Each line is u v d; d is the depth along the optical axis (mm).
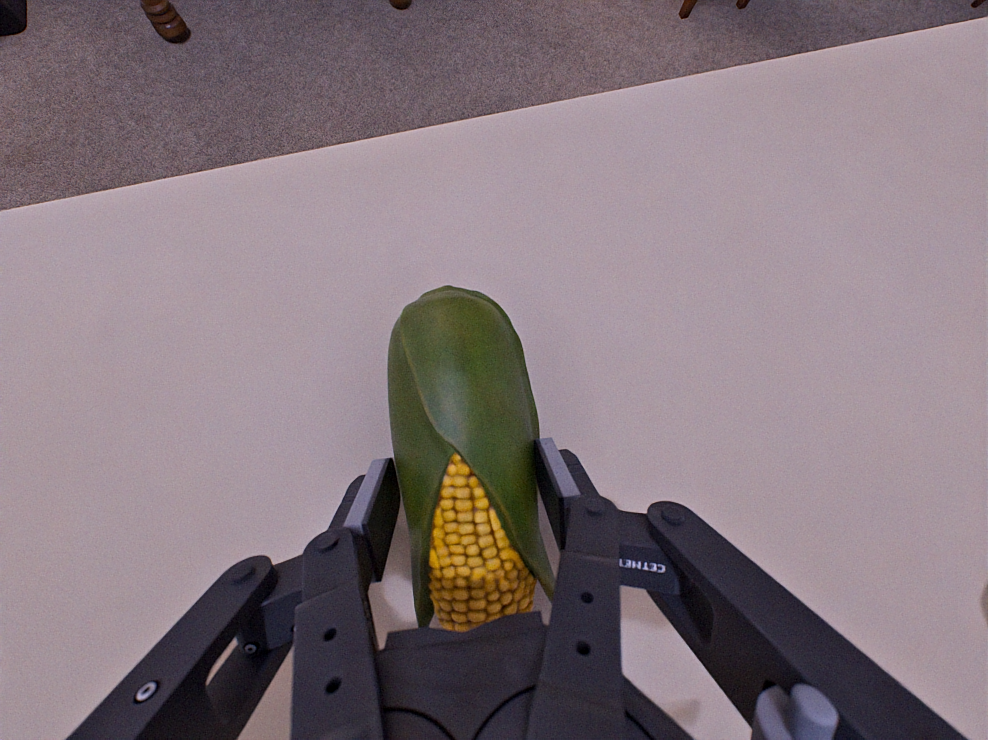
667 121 237
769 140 238
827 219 223
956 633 164
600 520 89
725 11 1391
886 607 165
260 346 180
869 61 264
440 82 1205
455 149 220
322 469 166
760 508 174
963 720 155
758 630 61
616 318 196
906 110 253
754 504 174
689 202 220
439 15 1292
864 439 186
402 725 54
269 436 169
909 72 264
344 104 1157
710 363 192
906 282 214
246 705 76
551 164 221
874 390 194
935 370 199
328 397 175
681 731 51
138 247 190
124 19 1198
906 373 198
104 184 1029
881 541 173
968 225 228
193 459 164
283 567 91
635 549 87
